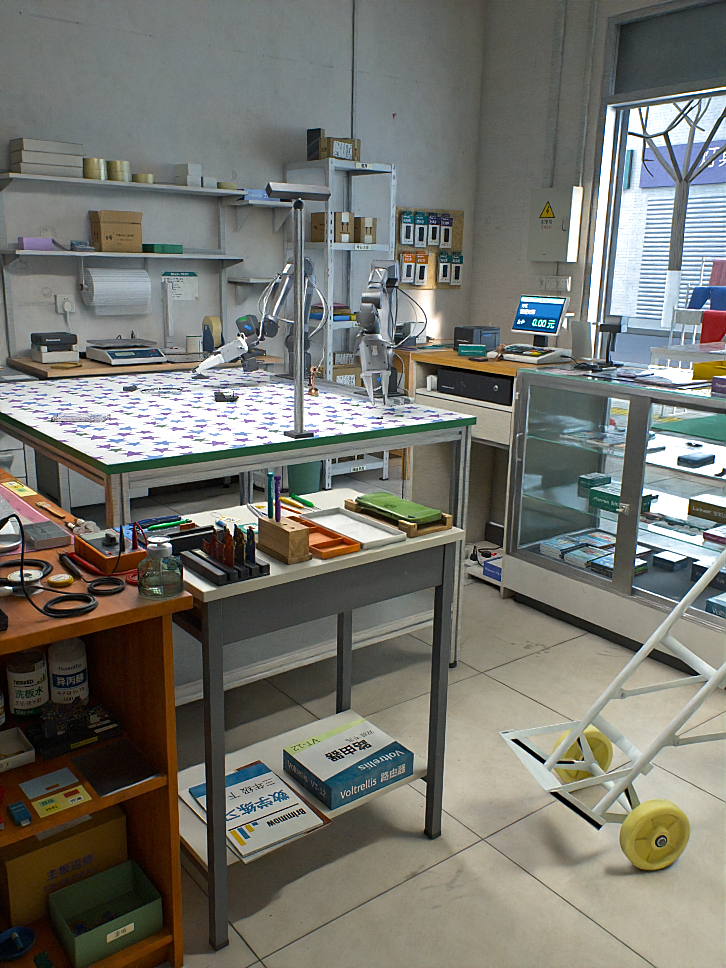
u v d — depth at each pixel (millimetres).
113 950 1592
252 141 4776
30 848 1640
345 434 2389
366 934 1756
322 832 2058
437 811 2029
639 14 4741
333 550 1670
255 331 3146
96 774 1554
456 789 2234
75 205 4281
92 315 4446
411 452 3802
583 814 1931
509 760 2368
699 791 2253
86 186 4240
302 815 1827
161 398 2901
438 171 5603
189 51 4462
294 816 1823
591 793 2231
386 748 2001
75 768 1576
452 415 2700
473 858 1981
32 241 4006
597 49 4955
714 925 1805
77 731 1656
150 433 2338
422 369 3723
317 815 1839
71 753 1622
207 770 1621
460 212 5766
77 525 1841
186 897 1846
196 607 1633
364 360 2632
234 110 4675
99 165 4093
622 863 1978
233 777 1954
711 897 1883
